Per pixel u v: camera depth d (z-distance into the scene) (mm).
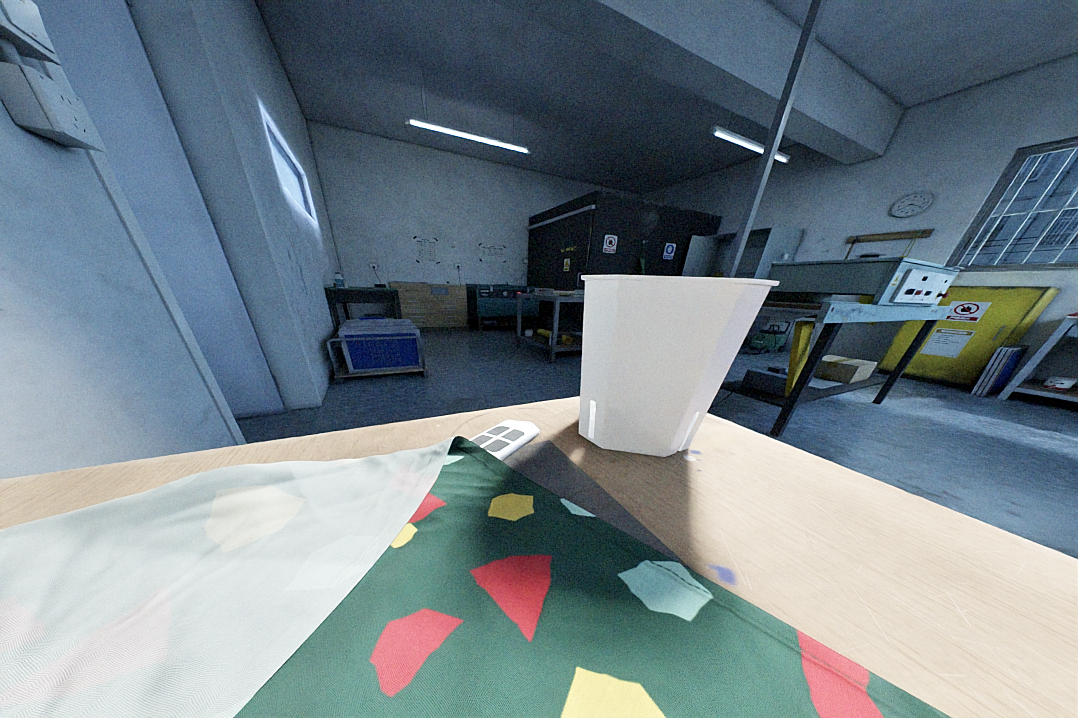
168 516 121
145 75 1010
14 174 398
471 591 109
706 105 2997
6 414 344
